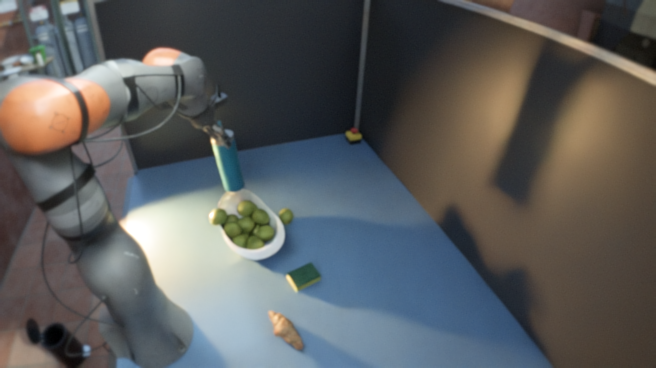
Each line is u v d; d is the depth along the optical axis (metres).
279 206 1.467
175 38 1.351
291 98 1.747
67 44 3.588
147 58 0.746
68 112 0.446
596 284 0.719
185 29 1.347
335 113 1.902
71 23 4.896
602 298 0.702
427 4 1.171
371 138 1.863
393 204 1.507
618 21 2.170
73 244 0.617
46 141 0.427
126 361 0.849
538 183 0.875
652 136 0.543
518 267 0.992
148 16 1.251
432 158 1.362
